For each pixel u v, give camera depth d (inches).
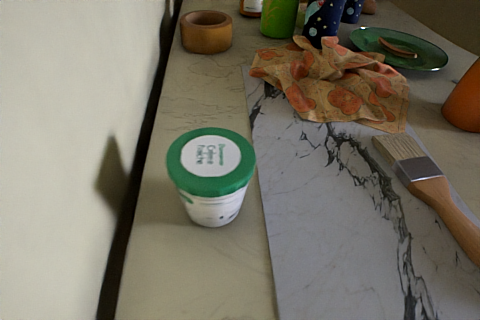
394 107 16.49
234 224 10.66
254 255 9.85
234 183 8.29
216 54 20.15
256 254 9.88
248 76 18.14
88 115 8.45
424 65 19.96
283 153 13.39
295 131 14.55
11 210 4.99
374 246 10.22
